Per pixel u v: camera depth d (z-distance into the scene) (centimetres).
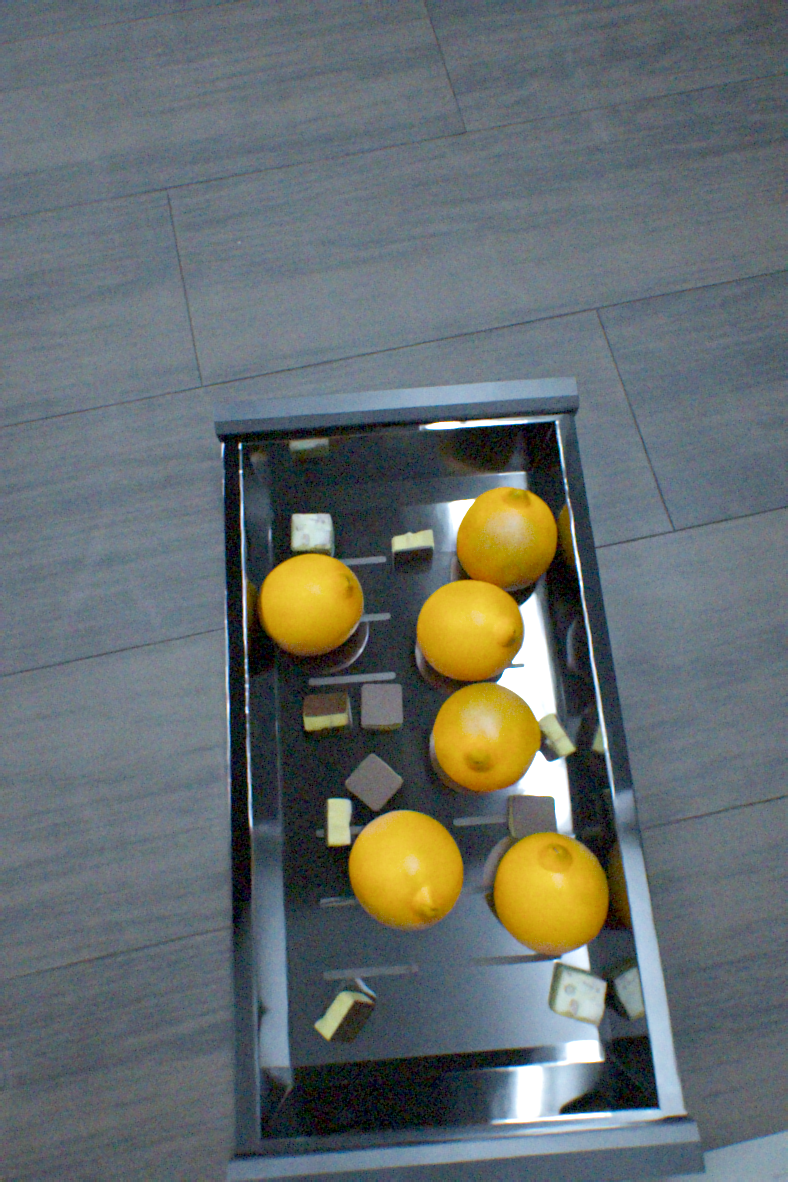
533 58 64.5
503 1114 38.6
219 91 63.9
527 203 60.5
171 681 50.3
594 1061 43.9
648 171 61.2
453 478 54.0
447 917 46.1
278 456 49.8
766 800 48.0
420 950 45.7
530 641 50.7
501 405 48.1
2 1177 42.8
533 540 46.2
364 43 65.2
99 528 53.3
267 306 58.1
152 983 45.4
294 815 47.8
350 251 59.4
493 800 48.0
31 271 59.2
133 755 49.1
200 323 57.8
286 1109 41.0
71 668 50.6
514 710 43.6
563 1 66.2
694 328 57.2
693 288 58.2
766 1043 44.2
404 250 59.4
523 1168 36.8
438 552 52.6
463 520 48.2
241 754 43.0
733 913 46.1
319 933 46.0
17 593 52.1
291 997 45.0
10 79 64.5
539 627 51.0
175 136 62.7
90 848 47.5
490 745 42.4
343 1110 40.4
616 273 58.6
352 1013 42.5
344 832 45.2
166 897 46.7
